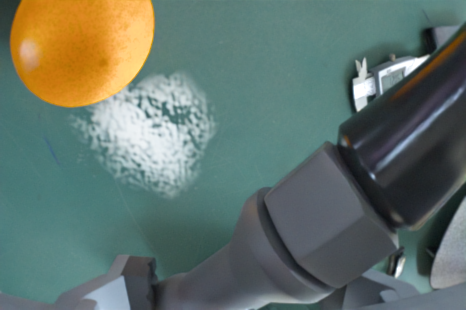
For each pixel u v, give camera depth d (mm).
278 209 86
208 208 252
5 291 201
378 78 265
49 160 192
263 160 258
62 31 108
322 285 87
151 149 219
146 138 215
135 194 225
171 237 248
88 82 126
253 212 90
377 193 71
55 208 203
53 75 117
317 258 78
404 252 407
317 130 270
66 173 199
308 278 84
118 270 103
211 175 244
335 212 75
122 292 100
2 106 167
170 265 256
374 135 73
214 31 210
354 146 76
